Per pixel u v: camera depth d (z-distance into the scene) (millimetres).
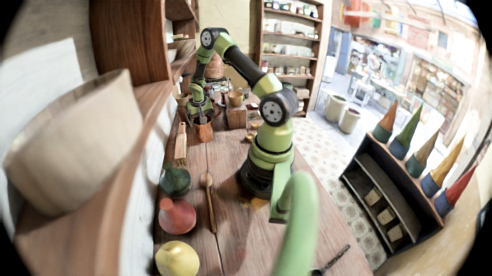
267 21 1561
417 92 3472
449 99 1625
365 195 1079
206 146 626
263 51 1810
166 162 380
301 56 1839
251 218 376
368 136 980
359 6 2865
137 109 115
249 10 1440
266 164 367
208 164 543
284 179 322
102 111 62
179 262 199
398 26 2342
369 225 885
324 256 260
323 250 275
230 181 484
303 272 56
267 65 1946
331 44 5232
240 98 671
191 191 443
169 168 365
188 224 299
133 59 196
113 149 72
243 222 366
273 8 1381
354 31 4979
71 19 68
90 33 129
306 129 2192
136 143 103
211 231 339
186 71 992
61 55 76
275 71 1950
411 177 549
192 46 448
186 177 413
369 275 164
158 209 374
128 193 76
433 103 2606
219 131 715
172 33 786
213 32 306
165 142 610
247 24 1554
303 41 1811
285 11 1357
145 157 391
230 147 623
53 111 74
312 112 2664
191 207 341
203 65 421
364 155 1175
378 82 2710
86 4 84
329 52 5514
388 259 500
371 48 5572
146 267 198
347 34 5022
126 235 192
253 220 371
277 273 60
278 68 1929
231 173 512
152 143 463
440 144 1679
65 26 62
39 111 53
